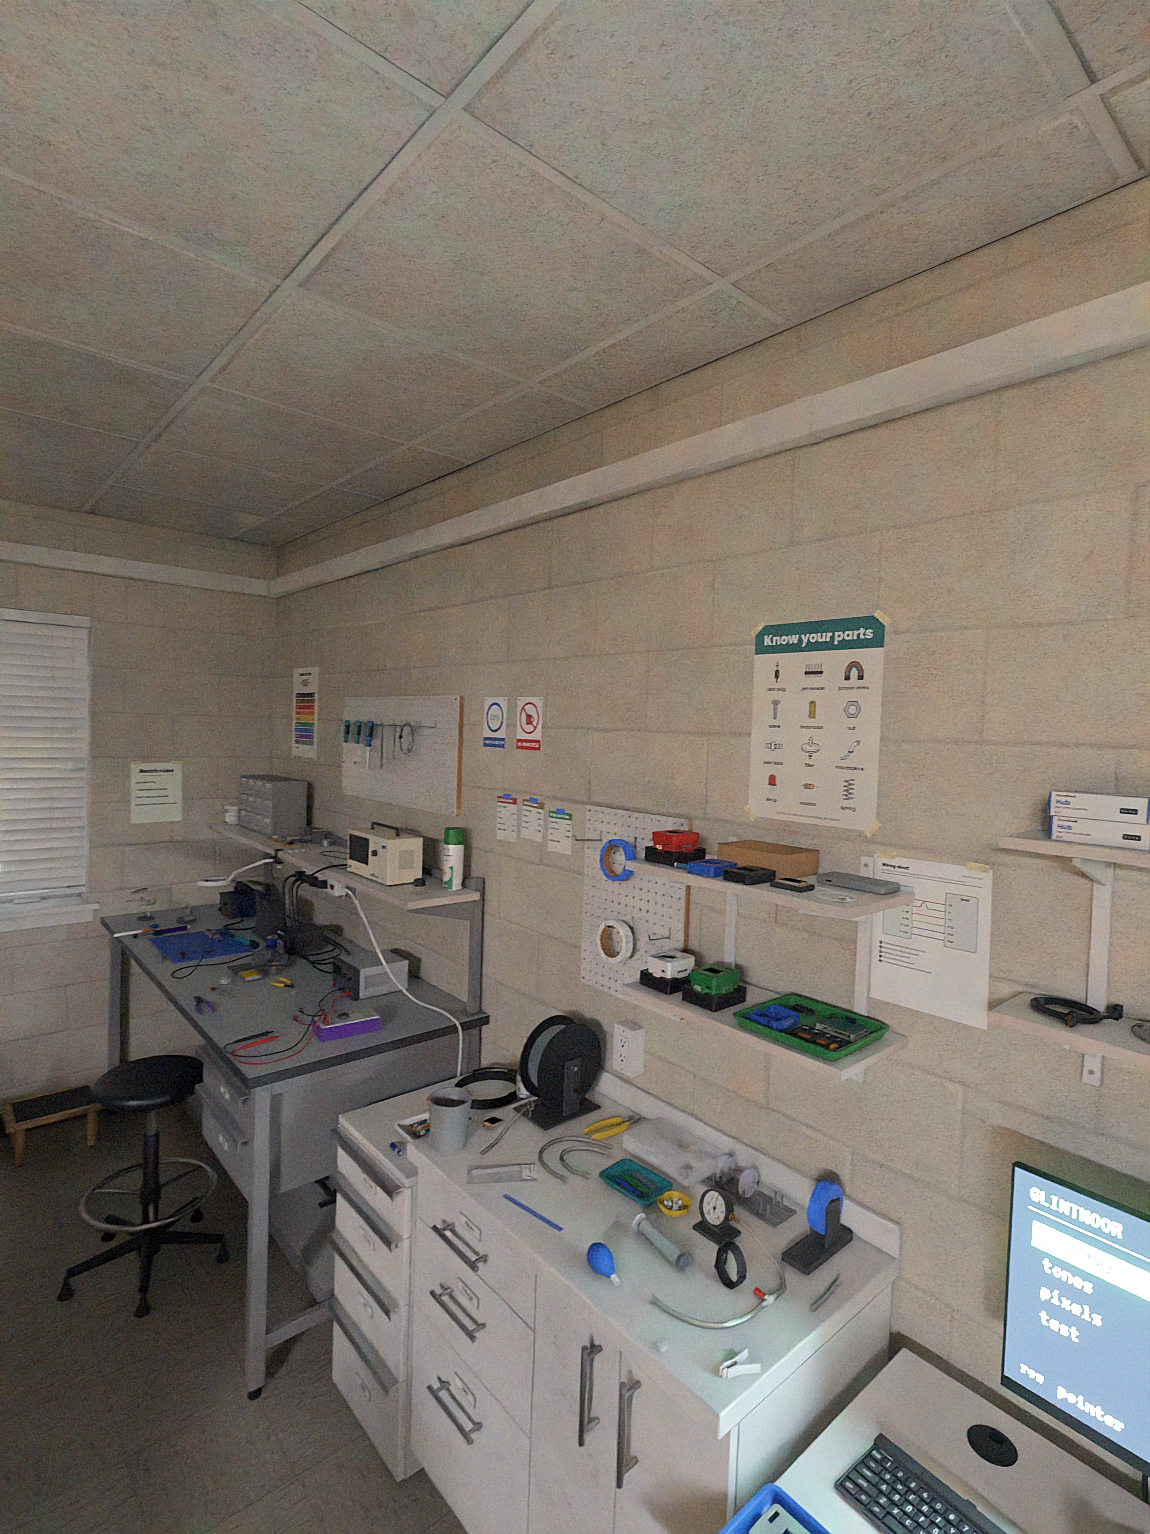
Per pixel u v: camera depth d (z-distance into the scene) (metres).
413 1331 1.836
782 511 1.655
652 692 1.941
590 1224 1.510
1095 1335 1.008
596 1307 1.295
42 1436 1.942
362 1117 2.081
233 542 3.787
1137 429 1.178
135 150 1.183
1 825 3.264
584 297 1.544
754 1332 1.252
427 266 1.458
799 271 1.434
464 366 1.860
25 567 3.248
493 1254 1.571
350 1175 2.030
